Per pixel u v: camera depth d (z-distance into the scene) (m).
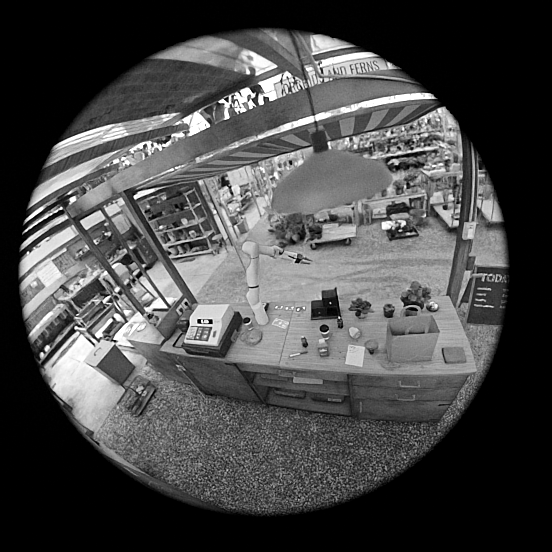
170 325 2.064
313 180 0.428
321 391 1.624
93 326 3.443
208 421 2.145
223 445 1.899
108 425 2.367
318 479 1.461
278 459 1.678
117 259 5.487
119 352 2.922
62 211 2.292
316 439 1.730
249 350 1.631
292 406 1.953
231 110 1.505
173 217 5.992
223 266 5.047
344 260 3.752
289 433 1.840
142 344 2.243
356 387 1.383
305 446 1.707
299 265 4.073
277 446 1.772
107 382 3.024
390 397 1.353
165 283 5.274
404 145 6.767
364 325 1.490
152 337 2.197
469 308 1.876
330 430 1.753
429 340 1.043
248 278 1.562
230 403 2.256
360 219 4.850
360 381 1.324
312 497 1.354
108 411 2.557
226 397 2.328
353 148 8.155
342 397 1.785
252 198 9.898
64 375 3.441
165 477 1.727
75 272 5.063
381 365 1.218
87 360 2.718
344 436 1.678
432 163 5.087
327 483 1.418
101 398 2.779
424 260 3.099
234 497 1.489
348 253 3.892
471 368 0.987
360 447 1.566
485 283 1.719
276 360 1.486
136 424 2.309
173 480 1.696
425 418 1.430
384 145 6.982
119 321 4.025
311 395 1.887
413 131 6.447
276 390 2.123
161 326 1.965
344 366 1.295
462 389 1.584
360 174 0.399
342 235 4.087
